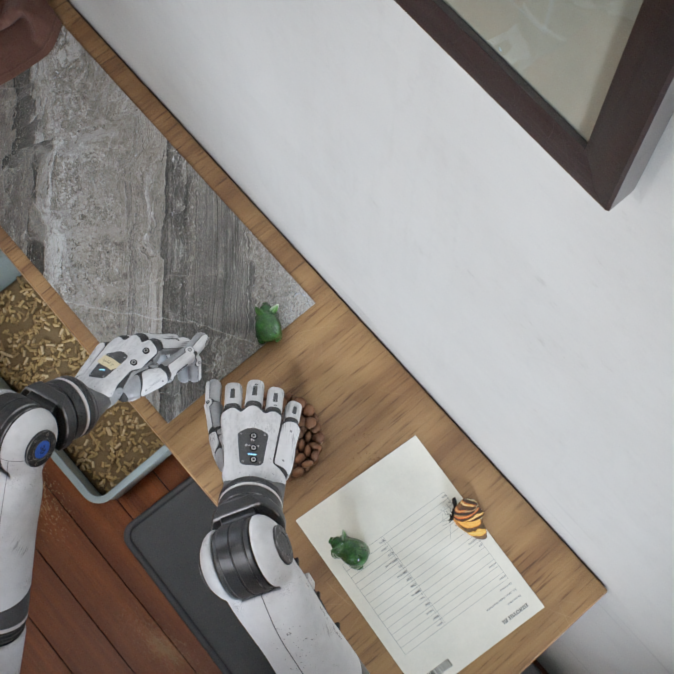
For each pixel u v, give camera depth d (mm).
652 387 936
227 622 2287
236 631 2282
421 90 916
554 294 970
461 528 1434
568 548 1433
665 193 730
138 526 2340
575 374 1049
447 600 1414
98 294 1523
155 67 1516
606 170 697
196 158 1581
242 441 1248
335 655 1188
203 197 1561
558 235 891
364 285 1405
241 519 1145
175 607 2291
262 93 1236
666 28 557
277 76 1163
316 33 1010
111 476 2323
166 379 1287
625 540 1247
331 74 1045
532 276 982
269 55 1141
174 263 1535
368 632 1405
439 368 1382
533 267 968
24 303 2430
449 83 869
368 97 1011
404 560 1428
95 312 1517
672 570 1189
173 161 1576
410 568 1425
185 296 1522
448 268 1132
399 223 1160
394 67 928
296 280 1531
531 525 1440
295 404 1304
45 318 2418
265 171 1423
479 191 954
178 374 1369
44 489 2366
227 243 1543
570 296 947
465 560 1428
